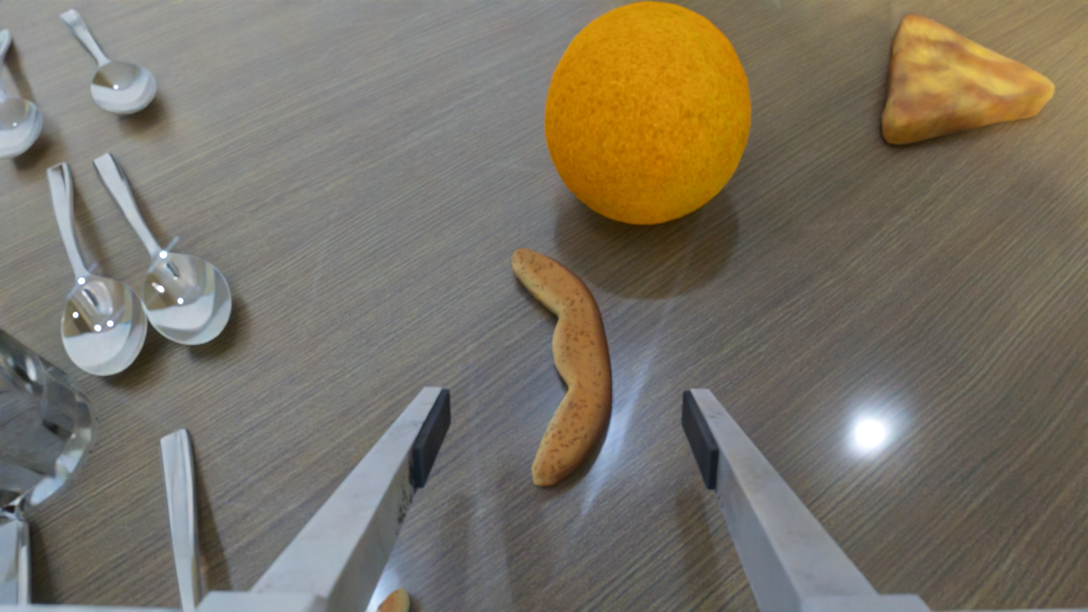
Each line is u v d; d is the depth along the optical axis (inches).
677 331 8.39
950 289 8.61
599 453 7.47
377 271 9.17
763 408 7.72
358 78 11.84
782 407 7.71
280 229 9.72
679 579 6.64
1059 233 9.09
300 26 12.95
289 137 10.95
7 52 12.96
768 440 7.48
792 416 7.64
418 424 5.38
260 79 11.96
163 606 6.66
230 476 7.47
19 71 12.53
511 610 6.53
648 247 9.23
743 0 12.86
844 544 6.77
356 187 10.18
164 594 6.73
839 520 6.92
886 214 9.42
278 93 11.69
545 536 6.95
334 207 9.94
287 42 12.64
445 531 7.02
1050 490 7.00
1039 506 6.90
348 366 8.28
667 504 7.10
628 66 7.22
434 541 6.96
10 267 9.50
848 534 6.83
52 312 8.98
